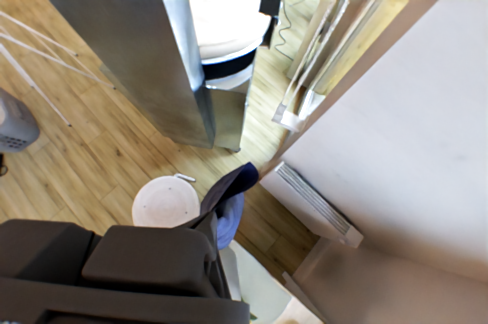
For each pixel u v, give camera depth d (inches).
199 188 47.25
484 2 5.29
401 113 10.69
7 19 53.17
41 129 45.33
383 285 23.93
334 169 21.56
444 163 10.74
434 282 18.91
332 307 28.04
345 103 13.42
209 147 39.46
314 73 53.51
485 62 6.34
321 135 18.62
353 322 23.21
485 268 13.99
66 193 42.21
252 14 20.50
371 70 10.17
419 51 7.78
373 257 29.24
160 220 27.97
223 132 36.72
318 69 51.51
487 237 11.83
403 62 8.62
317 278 36.85
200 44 18.34
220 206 11.30
